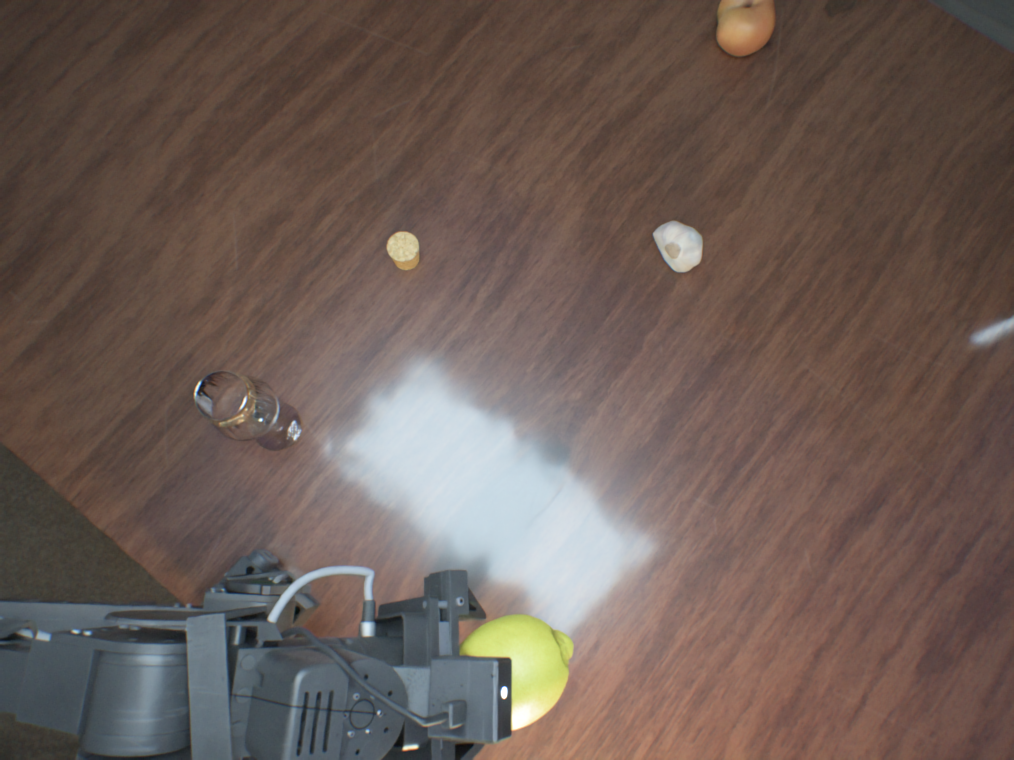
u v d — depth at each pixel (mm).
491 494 919
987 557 907
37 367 951
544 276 985
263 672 400
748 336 968
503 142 1028
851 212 1009
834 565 904
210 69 1050
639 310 975
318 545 904
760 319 973
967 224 1006
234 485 919
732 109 1043
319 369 953
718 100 1046
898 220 1007
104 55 1053
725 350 964
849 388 954
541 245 994
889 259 994
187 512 911
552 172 1019
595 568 900
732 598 894
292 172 1015
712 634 884
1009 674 877
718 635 884
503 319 971
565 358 959
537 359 959
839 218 1007
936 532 914
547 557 903
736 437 938
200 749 387
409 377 952
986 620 891
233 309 971
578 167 1021
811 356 963
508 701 405
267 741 380
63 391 944
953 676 876
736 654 880
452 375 953
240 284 978
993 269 992
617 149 1027
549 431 938
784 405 948
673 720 863
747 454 933
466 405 944
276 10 1072
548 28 1070
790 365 960
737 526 913
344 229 997
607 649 880
